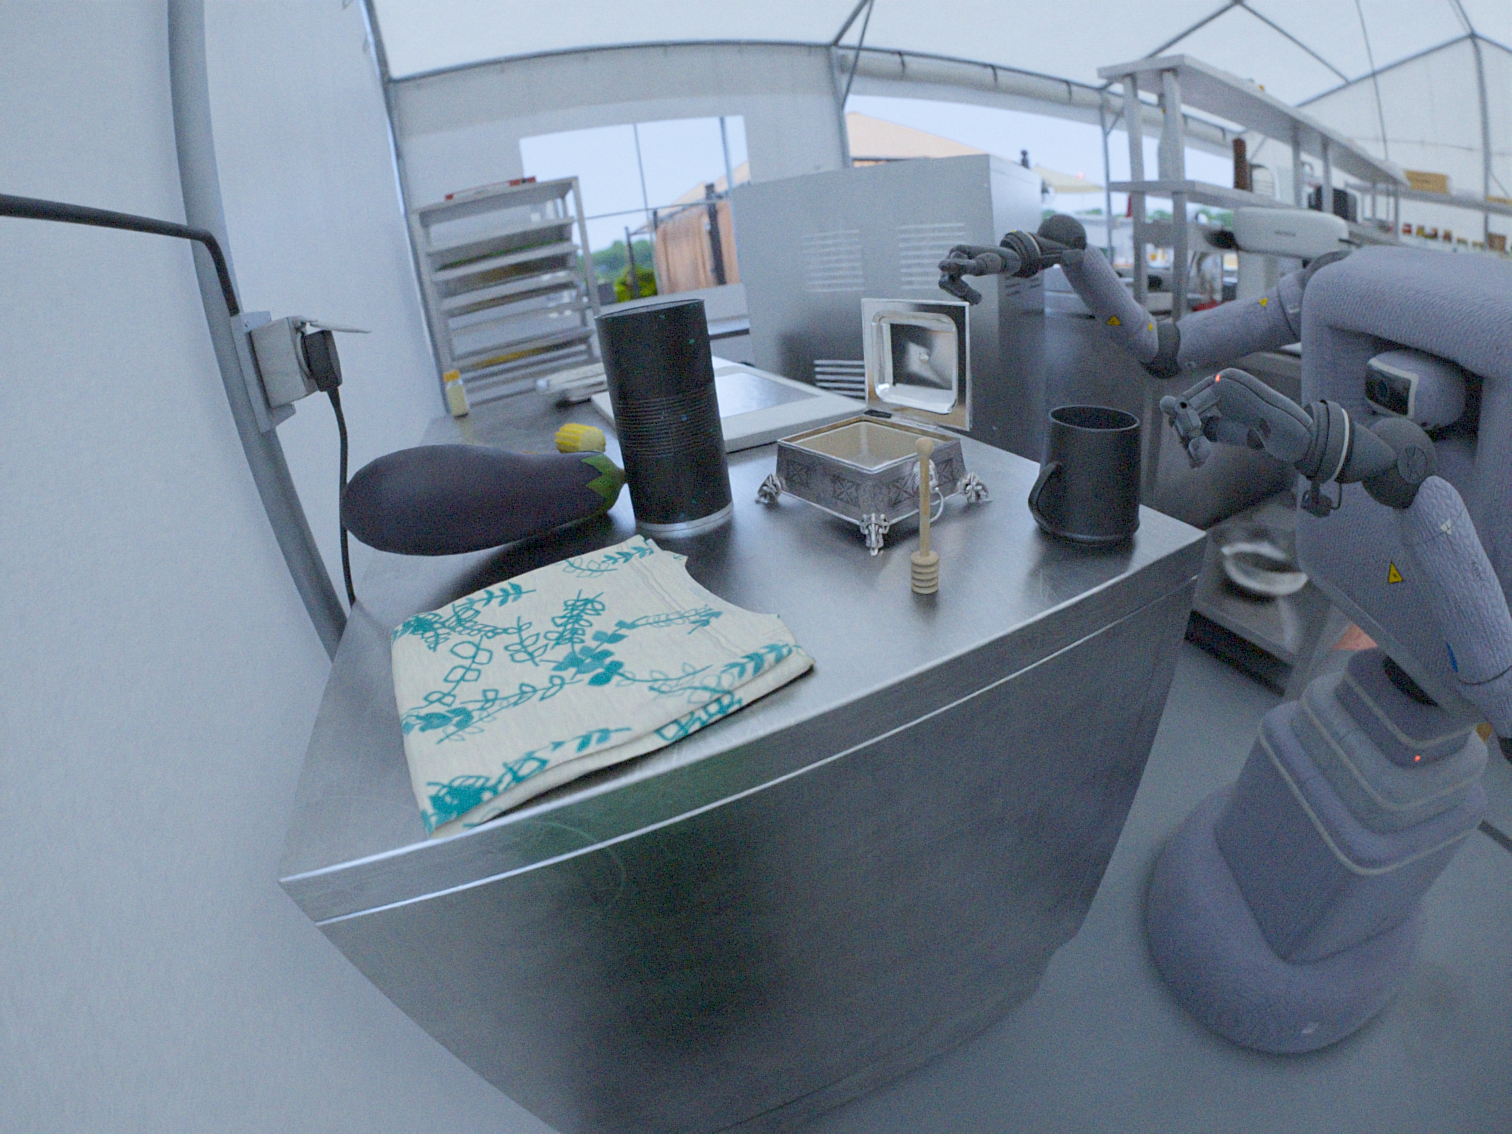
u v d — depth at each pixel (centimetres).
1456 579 29.8
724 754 33.0
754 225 151.4
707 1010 43.6
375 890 27.7
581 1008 37.8
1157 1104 64.8
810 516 58.0
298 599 56.1
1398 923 61.1
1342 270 47.8
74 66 18.3
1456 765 50.6
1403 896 56.5
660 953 38.1
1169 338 82.7
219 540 42.1
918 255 131.7
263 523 51.3
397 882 28.0
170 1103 14.8
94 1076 11.5
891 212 130.2
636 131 222.6
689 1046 45.4
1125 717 50.9
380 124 163.7
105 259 26.9
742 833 36.1
